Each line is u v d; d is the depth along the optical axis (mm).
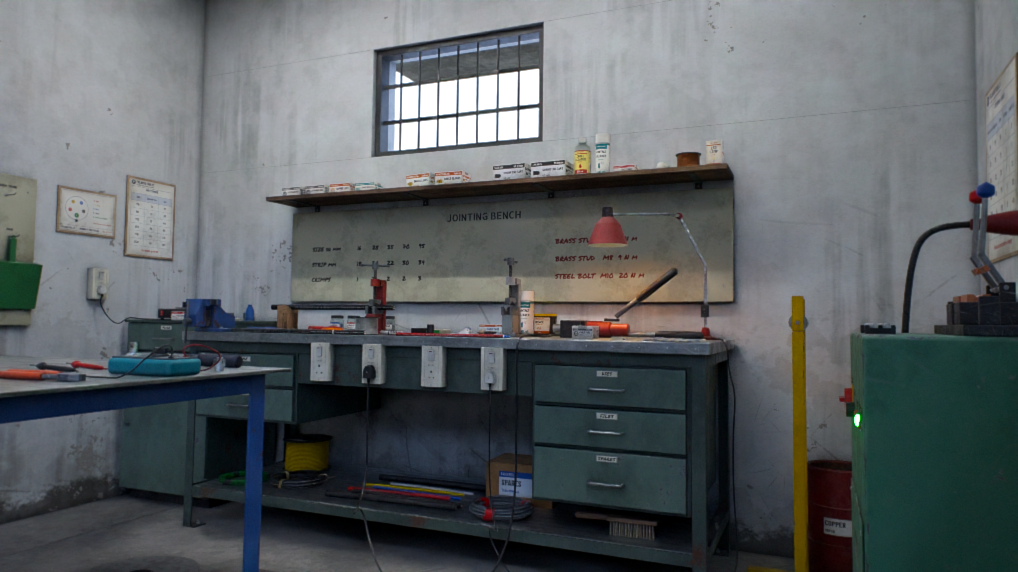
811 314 2980
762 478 3022
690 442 2433
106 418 3805
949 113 2823
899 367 1202
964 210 2785
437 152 3735
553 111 3489
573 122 3445
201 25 4419
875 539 1202
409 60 4088
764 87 3104
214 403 3264
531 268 3455
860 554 1294
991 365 1151
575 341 2577
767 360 3039
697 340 2466
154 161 4095
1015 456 1132
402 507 2953
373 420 3802
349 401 3448
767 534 3002
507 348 2681
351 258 3876
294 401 3140
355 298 3851
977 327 1229
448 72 4421
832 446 2923
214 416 3280
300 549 2993
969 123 2795
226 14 4377
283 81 4172
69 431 3619
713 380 2981
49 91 3543
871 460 1211
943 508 1166
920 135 2859
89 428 3717
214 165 4350
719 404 3073
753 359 3061
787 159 3051
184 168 4287
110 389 1287
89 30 3741
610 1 3404
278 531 3241
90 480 3720
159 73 4133
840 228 2955
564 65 3479
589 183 3256
